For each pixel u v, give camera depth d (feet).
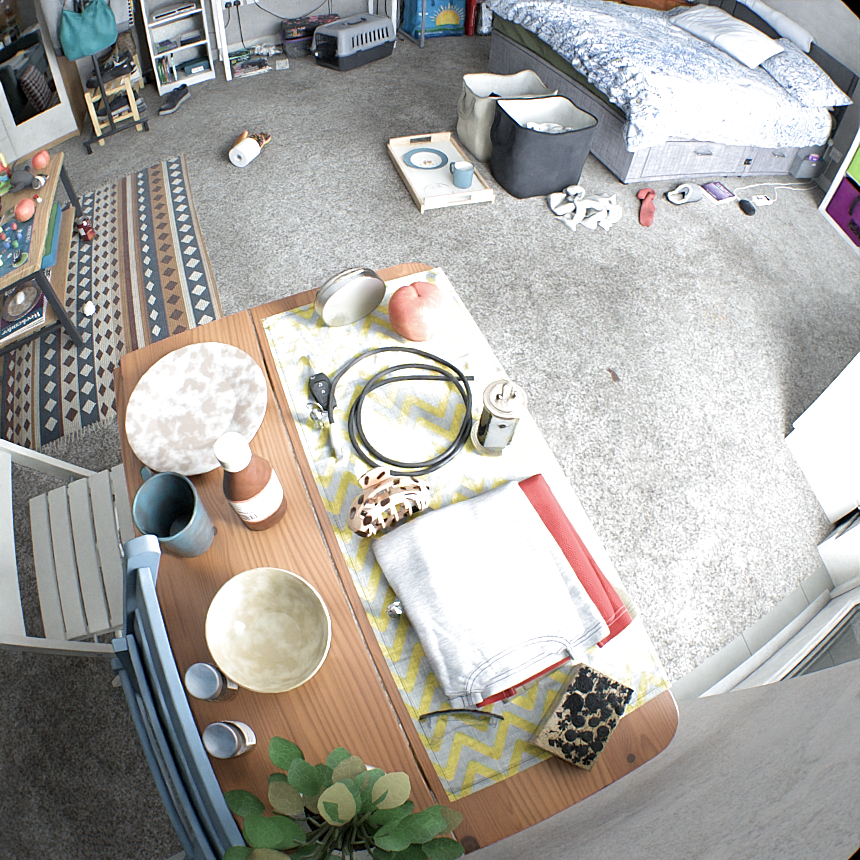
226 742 1.474
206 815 1.472
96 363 5.379
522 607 1.910
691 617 4.295
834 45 6.029
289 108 8.172
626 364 5.616
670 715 1.764
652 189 7.048
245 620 1.870
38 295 5.124
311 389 2.375
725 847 0.782
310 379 2.397
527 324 5.809
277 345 2.532
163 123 8.119
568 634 1.867
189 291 5.902
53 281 5.371
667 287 6.264
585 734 1.640
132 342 5.526
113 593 2.807
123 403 2.439
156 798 3.335
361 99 8.335
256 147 7.101
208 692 1.553
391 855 1.140
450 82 8.833
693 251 6.689
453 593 1.910
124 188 7.039
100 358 5.414
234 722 1.613
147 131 8.001
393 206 6.723
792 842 0.613
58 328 5.632
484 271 6.178
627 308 6.025
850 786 0.643
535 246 6.451
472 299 5.950
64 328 5.631
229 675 1.636
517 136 6.074
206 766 1.280
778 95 6.320
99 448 4.892
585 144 6.331
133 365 2.459
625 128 6.114
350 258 6.208
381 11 10.213
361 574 2.029
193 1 7.538
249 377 2.379
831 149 7.759
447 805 1.605
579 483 4.919
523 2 6.930
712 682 3.986
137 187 7.028
